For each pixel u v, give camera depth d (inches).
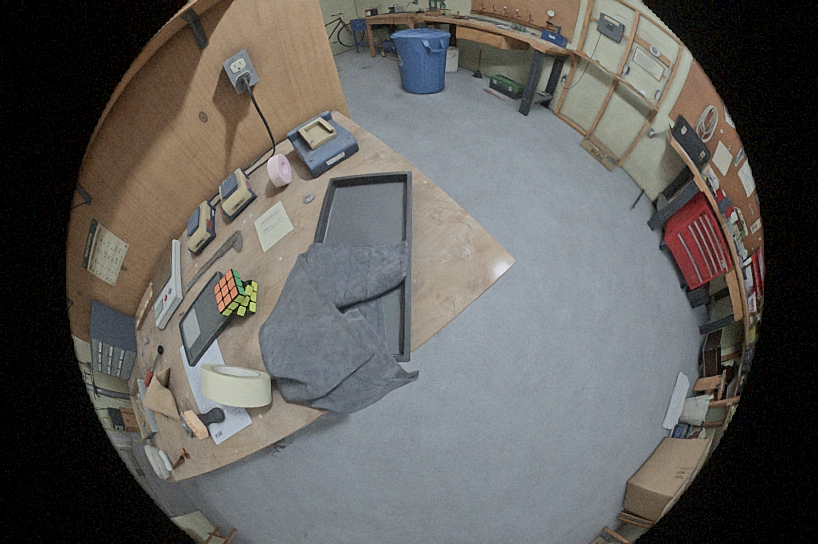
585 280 43.15
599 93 44.62
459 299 11.89
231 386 6.82
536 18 35.12
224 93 9.79
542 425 32.71
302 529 21.30
